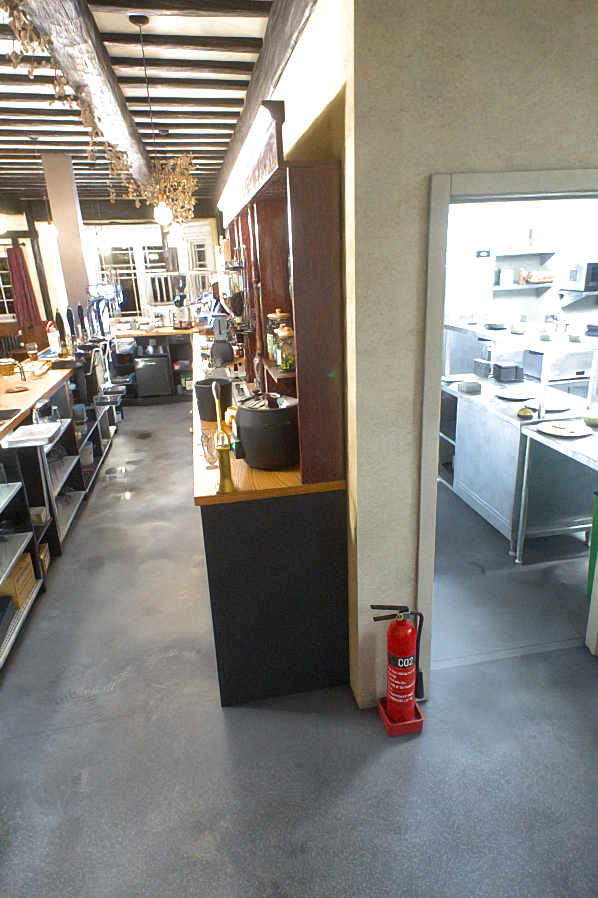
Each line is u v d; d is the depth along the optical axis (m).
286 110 2.653
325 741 2.217
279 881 1.742
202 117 4.581
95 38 2.756
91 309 5.691
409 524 2.127
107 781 2.096
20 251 9.841
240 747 2.207
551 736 2.208
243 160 2.559
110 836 1.901
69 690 2.546
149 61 3.372
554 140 1.784
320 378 2.036
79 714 2.409
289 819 1.924
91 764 2.169
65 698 2.501
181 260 11.070
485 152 1.755
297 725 2.297
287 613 2.324
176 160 6.024
